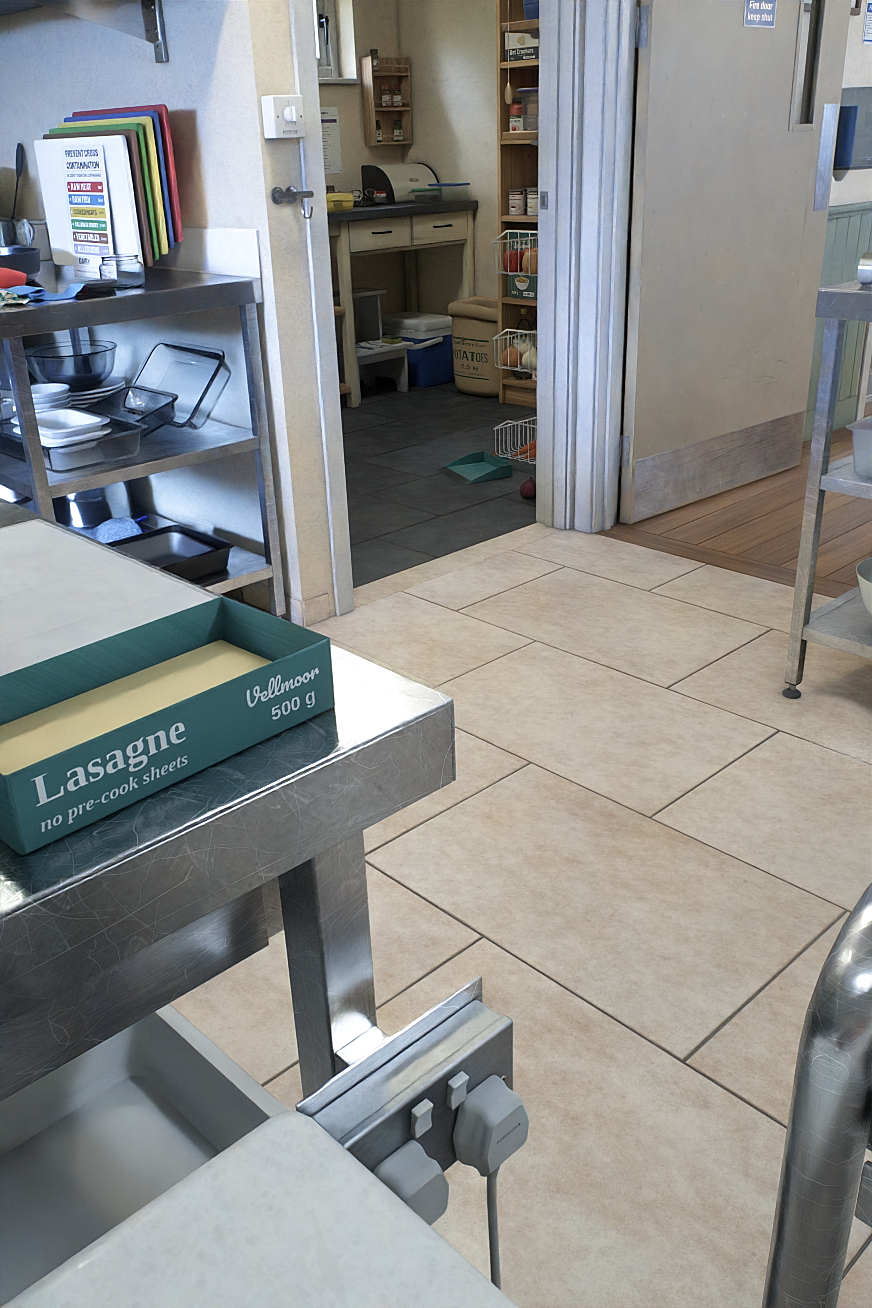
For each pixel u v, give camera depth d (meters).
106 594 0.784
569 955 1.762
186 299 2.522
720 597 3.090
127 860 0.498
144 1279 0.362
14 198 3.428
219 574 2.874
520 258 3.627
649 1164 1.400
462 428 4.999
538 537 3.603
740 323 3.726
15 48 3.138
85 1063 0.927
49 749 0.545
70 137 2.721
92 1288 0.360
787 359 3.972
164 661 0.635
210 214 2.714
